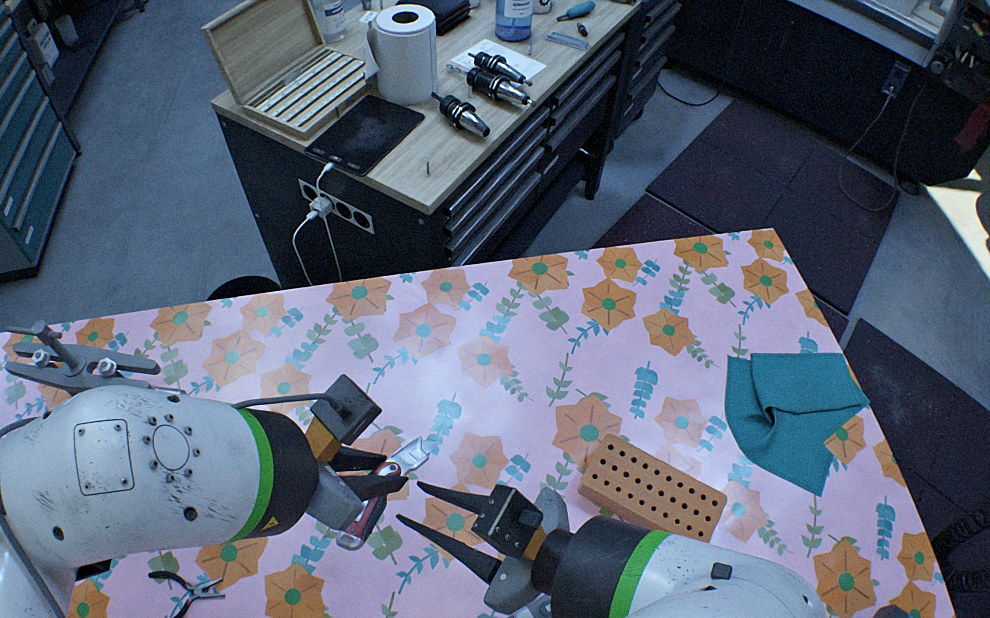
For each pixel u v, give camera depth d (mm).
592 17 1690
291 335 1055
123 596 771
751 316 1113
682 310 1115
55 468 276
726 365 1048
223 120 1440
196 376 997
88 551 296
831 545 854
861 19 2244
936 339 2140
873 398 1957
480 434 959
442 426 965
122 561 802
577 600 409
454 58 1523
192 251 2271
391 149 1295
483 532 424
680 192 2521
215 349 1031
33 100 2123
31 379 722
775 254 1209
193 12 3435
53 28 3044
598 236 2379
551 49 1568
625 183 2567
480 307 1104
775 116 2939
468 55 1481
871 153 2652
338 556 836
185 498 317
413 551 846
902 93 2349
